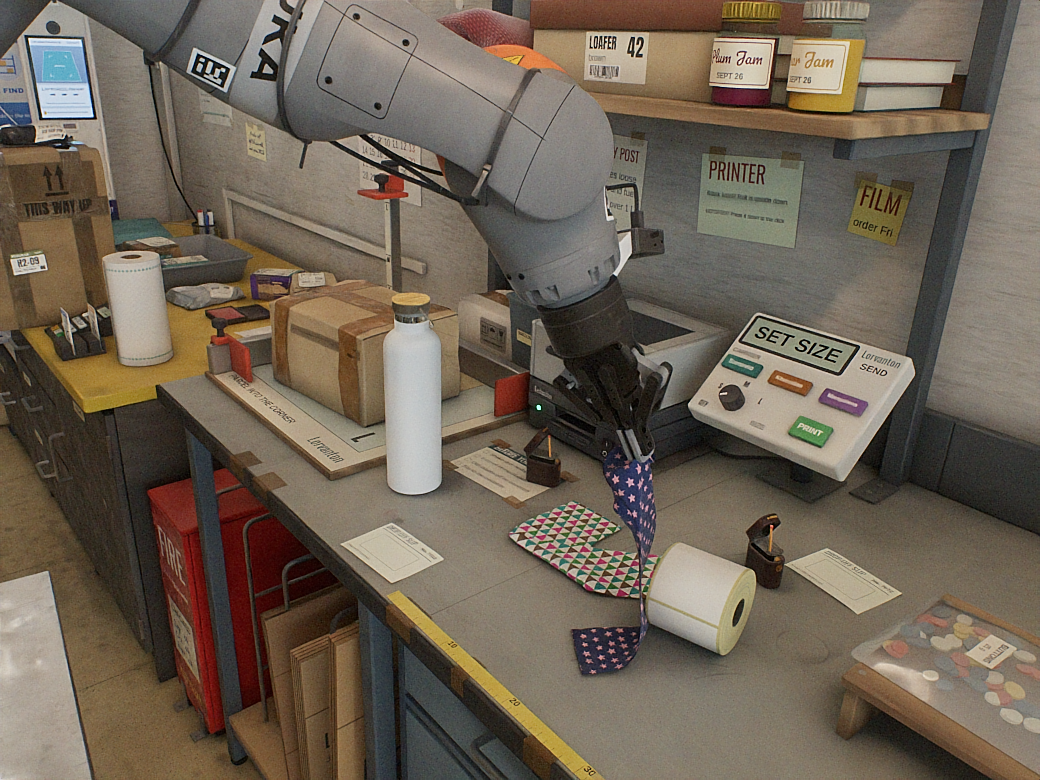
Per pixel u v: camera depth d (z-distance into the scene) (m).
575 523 1.042
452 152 0.582
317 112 0.582
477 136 0.575
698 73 0.984
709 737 0.729
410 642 0.857
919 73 0.952
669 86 1.020
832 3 0.810
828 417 1.017
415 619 0.863
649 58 1.033
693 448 1.249
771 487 1.153
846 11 0.810
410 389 1.041
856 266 1.209
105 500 1.884
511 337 1.483
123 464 1.736
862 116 0.843
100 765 1.733
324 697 1.341
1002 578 0.968
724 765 0.701
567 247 0.657
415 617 0.866
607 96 1.034
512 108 0.569
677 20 0.984
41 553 2.424
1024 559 1.006
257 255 2.764
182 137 3.265
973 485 1.108
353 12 0.558
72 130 2.795
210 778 1.711
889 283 1.176
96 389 1.691
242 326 2.086
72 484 2.208
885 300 1.186
